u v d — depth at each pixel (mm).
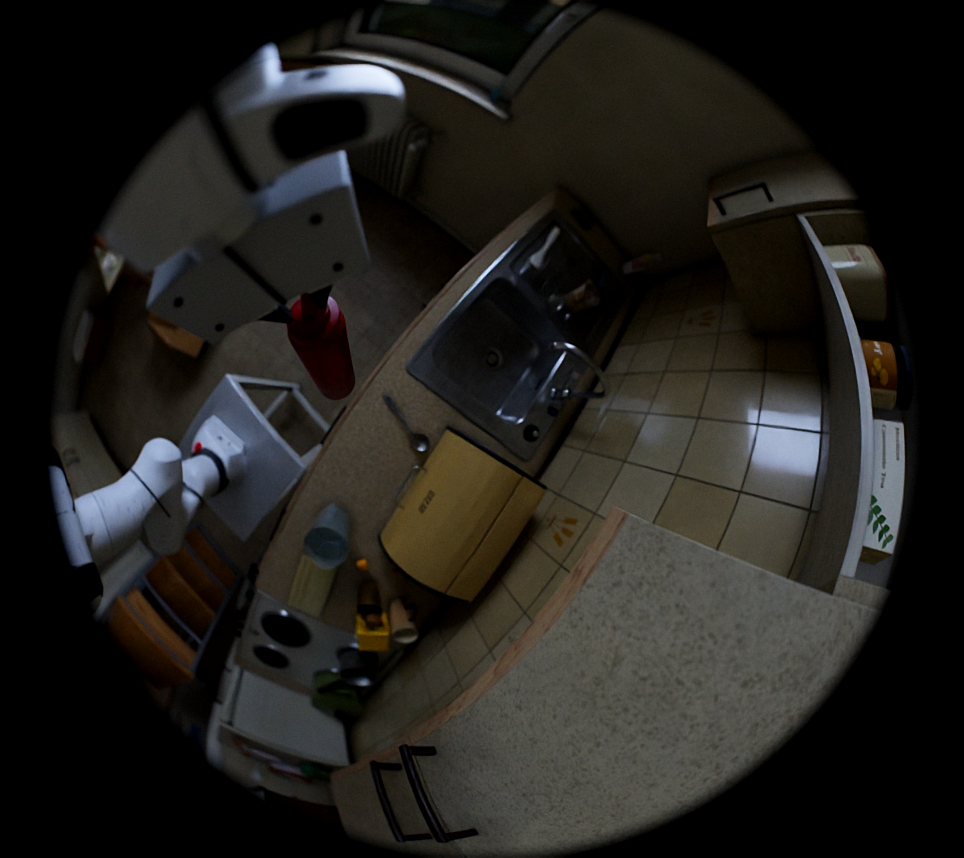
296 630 556
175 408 865
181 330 660
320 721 463
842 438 104
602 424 741
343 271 125
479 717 151
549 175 757
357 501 635
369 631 580
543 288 785
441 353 832
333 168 67
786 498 233
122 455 585
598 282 880
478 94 467
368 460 639
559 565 562
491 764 98
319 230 86
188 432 466
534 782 66
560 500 698
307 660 575
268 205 61
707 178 380
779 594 66
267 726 260
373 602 565
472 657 534
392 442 659
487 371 900
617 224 807
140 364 656
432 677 558
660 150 403
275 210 62
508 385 936
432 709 458
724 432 407
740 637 71
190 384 910
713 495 366
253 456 575
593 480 648
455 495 587
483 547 585
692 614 110
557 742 95
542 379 844
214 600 810
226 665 625
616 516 214
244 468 556
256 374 1114
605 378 568
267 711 333
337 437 602
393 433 658
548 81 328
